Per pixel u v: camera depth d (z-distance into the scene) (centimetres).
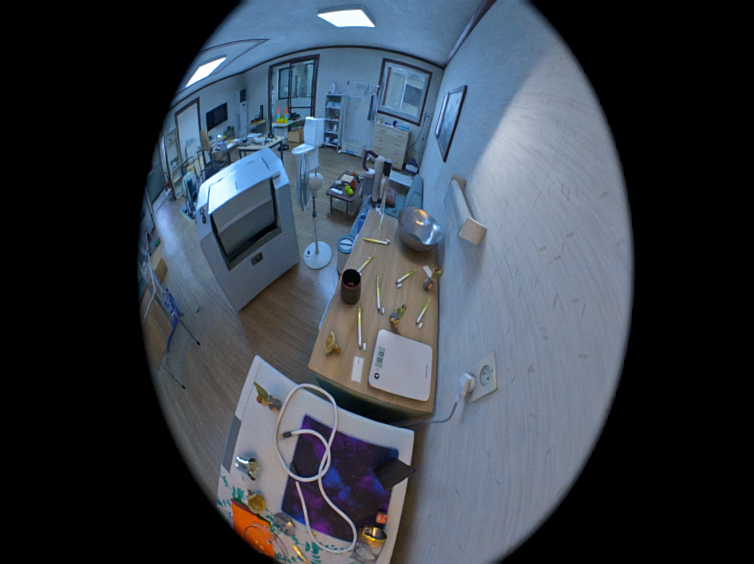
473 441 25.5
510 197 33.9
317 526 17.9
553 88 12.3
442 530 16.5
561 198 16.3
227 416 67.3
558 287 16.2
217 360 86.6
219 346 94.0
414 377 51.4
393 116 336.2
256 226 108.7
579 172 10.9
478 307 41.8
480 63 55.6
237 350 101.5
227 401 74.1
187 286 100.0
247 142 158.2
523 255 27.0
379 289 70.5
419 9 72.9
